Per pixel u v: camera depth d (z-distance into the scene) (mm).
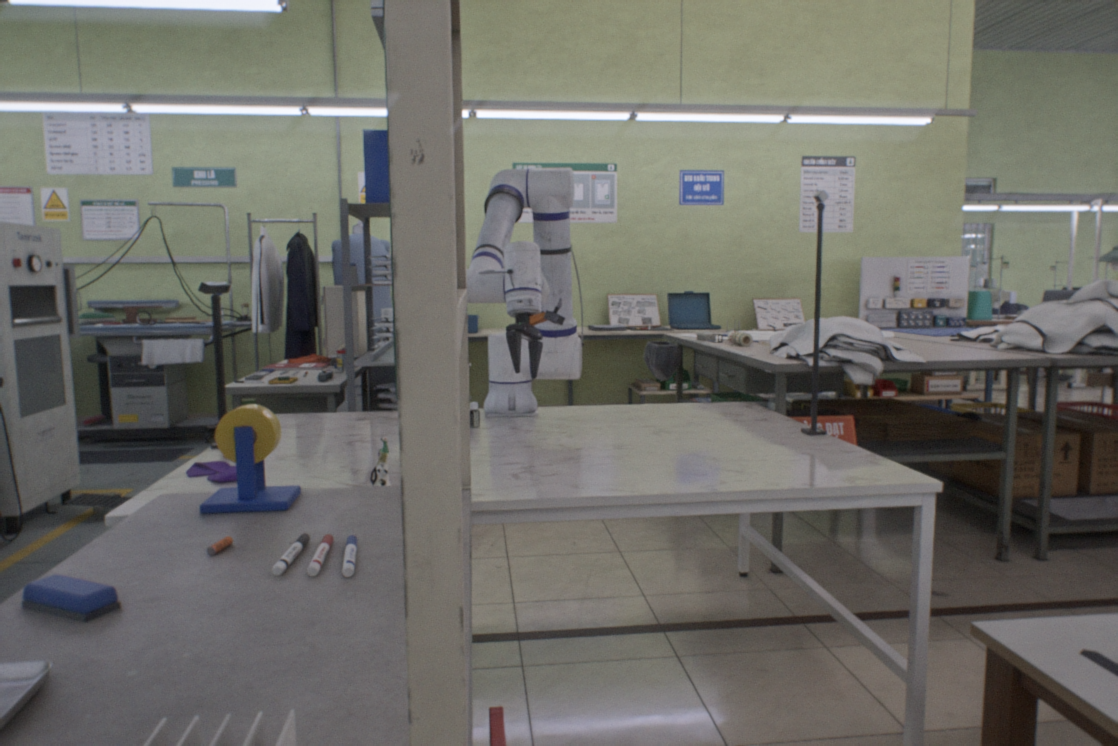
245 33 6350
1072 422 4077
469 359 6863
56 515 4160
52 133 6273
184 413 6320
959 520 3959
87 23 6212
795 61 6879
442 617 407
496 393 2889
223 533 1288
